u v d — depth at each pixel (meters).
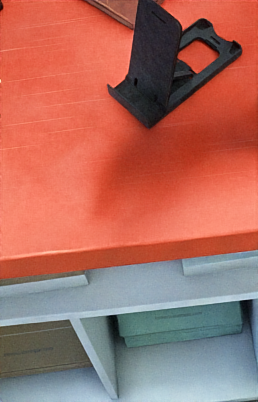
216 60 0.682
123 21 0.711
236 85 0.672
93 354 0.987
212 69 0.678
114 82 0.688
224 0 0.721
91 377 1.218
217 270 0.827
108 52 0.705
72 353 1.170
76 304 0.829
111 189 0.636
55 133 0.668
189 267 0.811
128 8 0.713
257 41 0.694
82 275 0.815
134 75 0.669
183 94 0.663
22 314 0.830
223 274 0.828
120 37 0.712
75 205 0.632
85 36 0.717
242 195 0.620
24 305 0.835
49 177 0.647
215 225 0.610
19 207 0.637
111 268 0.845
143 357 1.225
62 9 0.737
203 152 0.643
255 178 0.626
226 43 0.691
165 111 0.660
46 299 0.836
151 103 0.668
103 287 0.835
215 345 1.222
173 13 0.720
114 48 0.707
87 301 0.829
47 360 1.168
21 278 0.819
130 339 1.201
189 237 0.608
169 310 1.163
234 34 0.700
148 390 1.199
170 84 0.638
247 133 0.648
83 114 0.675
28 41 0.722
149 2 0.606
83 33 0.719
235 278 0.824
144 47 0.639
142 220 0.619
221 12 0.714
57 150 0.660
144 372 1.213
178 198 0.625
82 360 1.163
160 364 1.217
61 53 0.711
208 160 0.639
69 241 0.617
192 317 1.154
